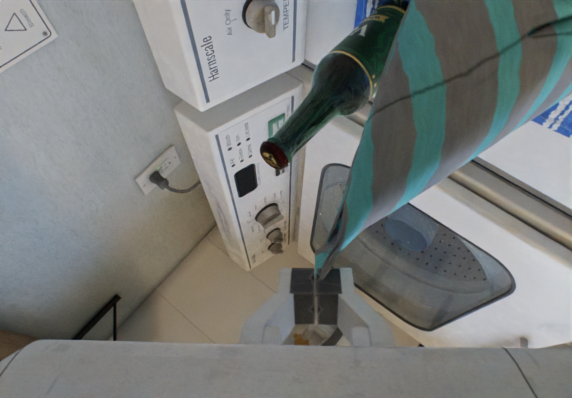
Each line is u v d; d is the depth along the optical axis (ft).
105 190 2.501
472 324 2.534
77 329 3.157
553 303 1.828
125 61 2.061
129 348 0.384
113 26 1.886
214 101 1.701
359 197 0.511
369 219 0.532
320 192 2.573
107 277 3.091
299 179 2.860
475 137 0.568
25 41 1.580
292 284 0.496
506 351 0.364
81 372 0.360
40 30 1.603
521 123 0.659
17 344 2.389
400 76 0.557
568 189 1.440
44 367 0.366
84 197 2.379
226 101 1.931
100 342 0.394
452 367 0.349
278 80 2.004
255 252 3.516
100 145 2.250
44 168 2.019
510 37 0.563
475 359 0.356
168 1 1.236
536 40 0.570
